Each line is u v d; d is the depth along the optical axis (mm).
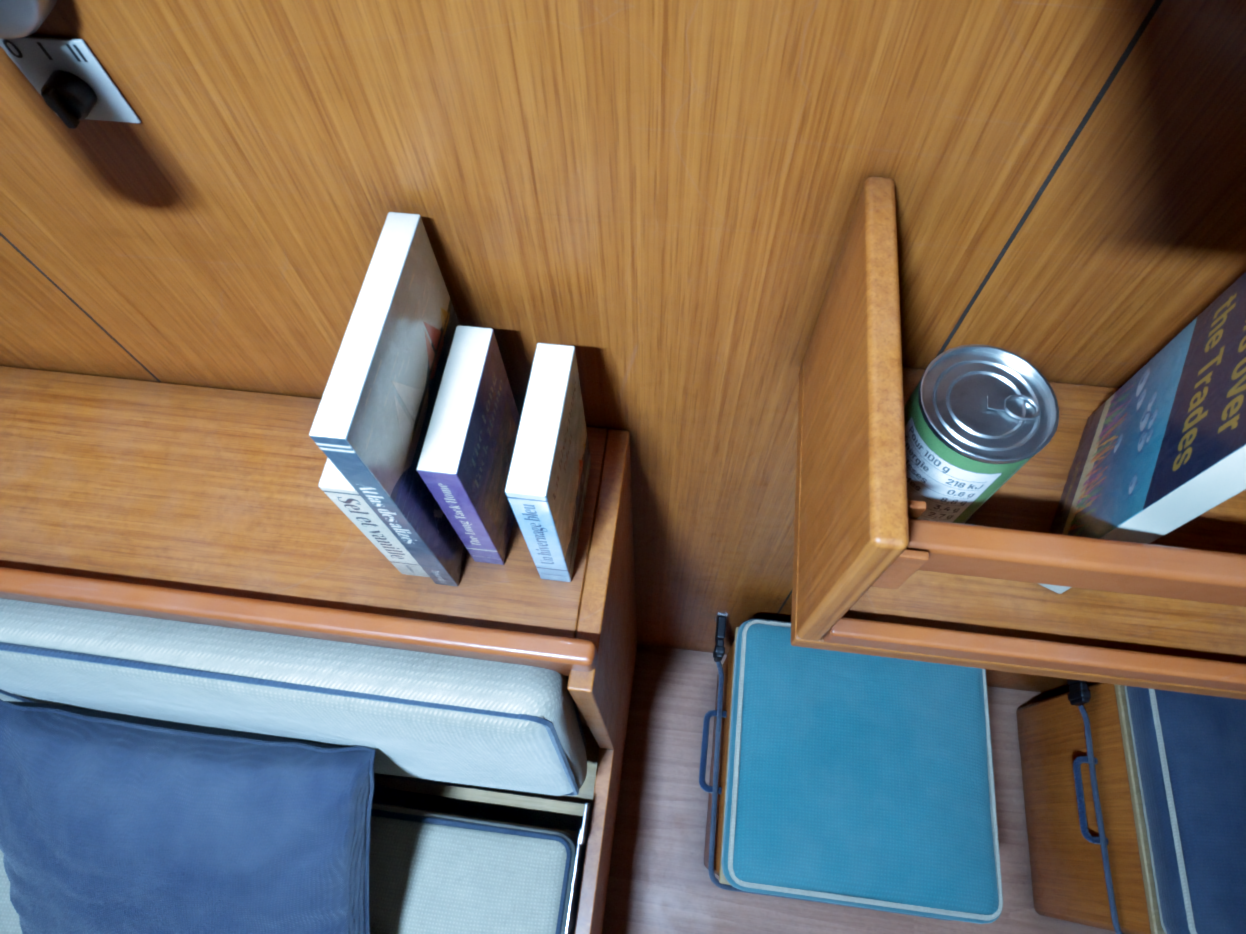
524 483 459
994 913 904
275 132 417
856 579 340
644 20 333
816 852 927
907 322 497
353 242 494
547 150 405
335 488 460
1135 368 510
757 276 475
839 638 437
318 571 622
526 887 895
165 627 606
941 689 1009
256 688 595
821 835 934
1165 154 360
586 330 550
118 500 653
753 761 979
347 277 528
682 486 776
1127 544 330
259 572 622
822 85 351
